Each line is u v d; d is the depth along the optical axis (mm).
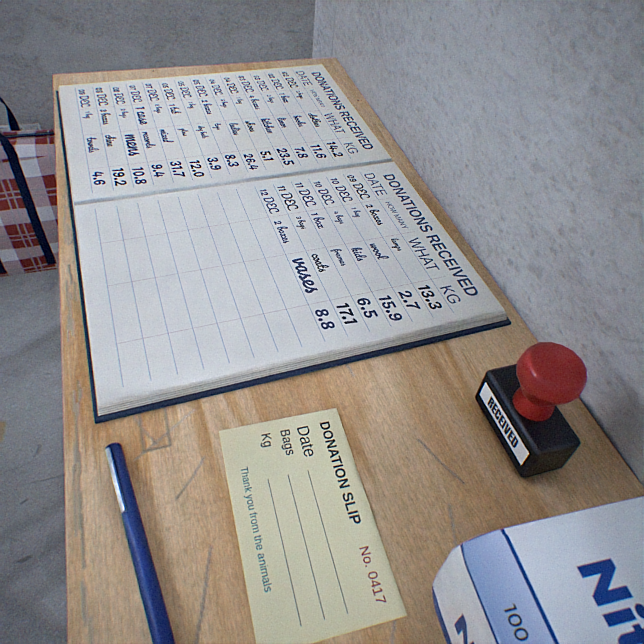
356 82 680
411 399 385
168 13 1670
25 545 1276
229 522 322
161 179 510
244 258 450
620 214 336
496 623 235
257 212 489
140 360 377
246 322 406
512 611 239
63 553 1270
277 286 432
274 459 348
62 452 1427
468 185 486
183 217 477
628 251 335
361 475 346
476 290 444
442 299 435
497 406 357
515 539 259
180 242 457
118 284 421
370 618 293
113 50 1698
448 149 506
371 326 411
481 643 247
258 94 624
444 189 525
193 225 472
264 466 344
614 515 271
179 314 406
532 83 388
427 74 519
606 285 356
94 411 359
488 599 241
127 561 304
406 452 359
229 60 1817
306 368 393
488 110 441
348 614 294
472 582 248
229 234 467
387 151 588
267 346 393
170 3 1653
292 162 542
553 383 309
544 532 262
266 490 334
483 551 254
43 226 1706
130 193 493
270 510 327
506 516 336
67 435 350
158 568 303
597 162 346
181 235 462
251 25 1761
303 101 621
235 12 1721
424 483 346
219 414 367
